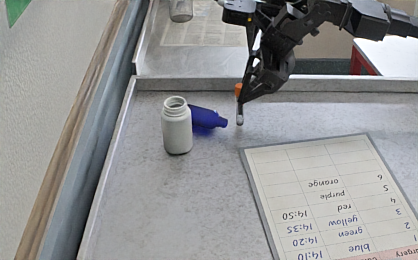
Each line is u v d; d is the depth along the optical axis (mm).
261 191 801
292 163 850
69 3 874
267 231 738
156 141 913
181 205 789
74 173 868
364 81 1001
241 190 811
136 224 761
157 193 811
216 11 1467
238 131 928
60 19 828
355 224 739
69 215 805
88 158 923
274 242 721
